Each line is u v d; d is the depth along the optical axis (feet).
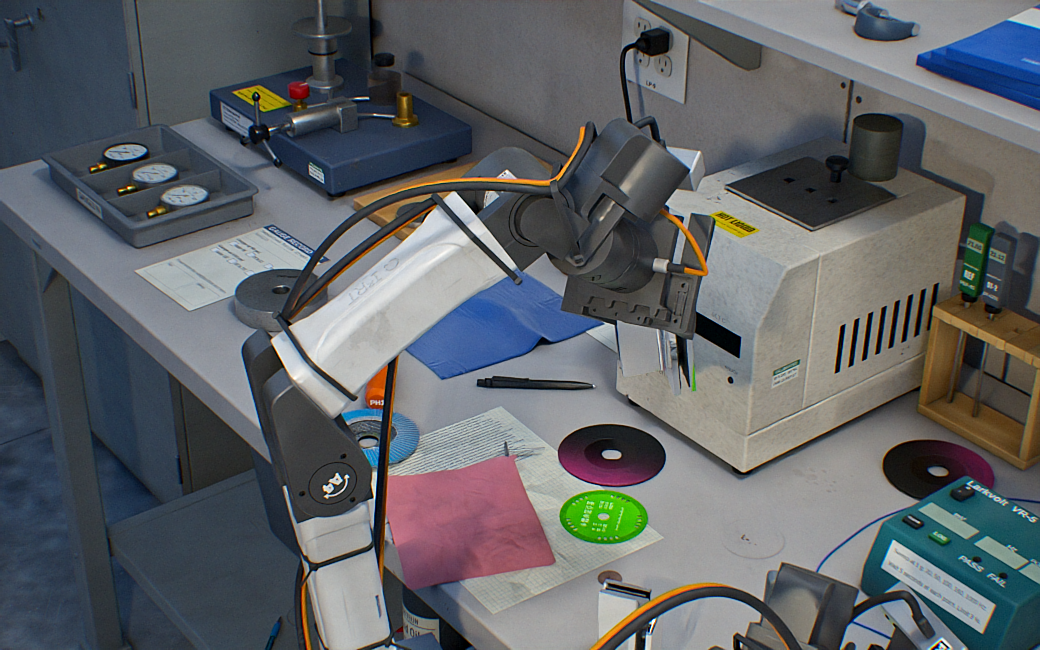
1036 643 4.854
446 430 5.858
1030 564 4.832
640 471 5.636
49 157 7.589
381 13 9.126
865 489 5.578
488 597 5.043
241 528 8.869
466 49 8.557
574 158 3.834
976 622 4.753
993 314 5.711
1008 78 4.772
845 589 3.586
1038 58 4.799
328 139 7.658
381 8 9.110
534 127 8.282
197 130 8.224
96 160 7.791
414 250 3.853
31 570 9.761
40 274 7.796
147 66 8.350
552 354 6.339
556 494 5.524
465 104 8.582
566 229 3.830
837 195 5.689
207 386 6.148
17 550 9.928
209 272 6.883
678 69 7.228
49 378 8.138
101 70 8.627
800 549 5.280
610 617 4.647
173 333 6.438
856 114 6.481
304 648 4.570
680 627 4.934
